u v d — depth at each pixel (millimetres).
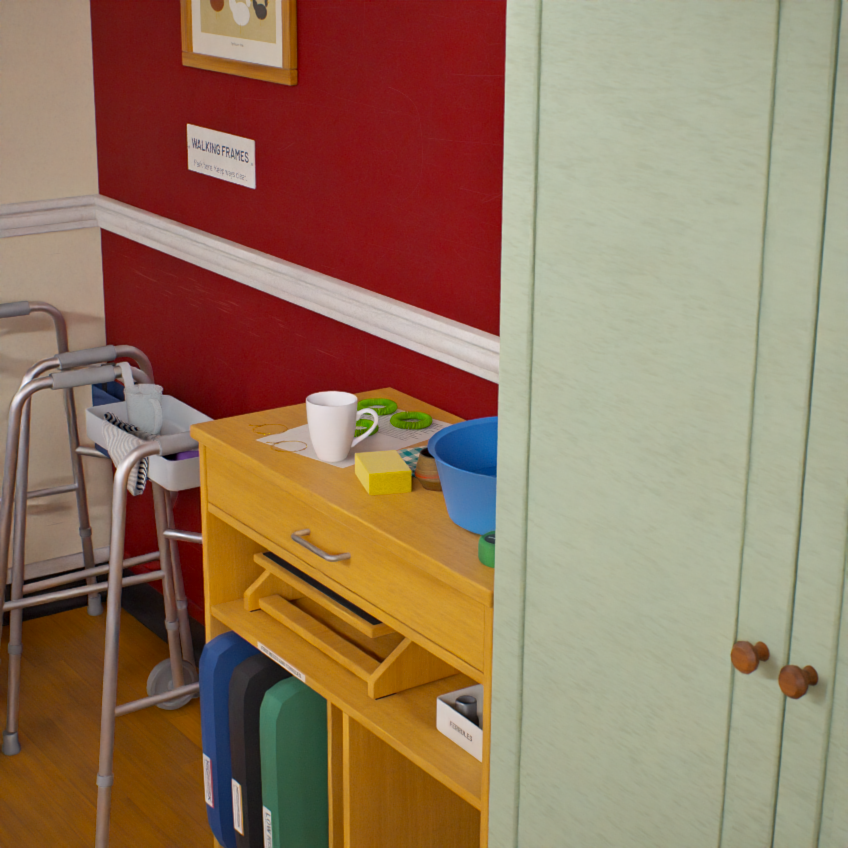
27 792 3499
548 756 2108
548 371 1975
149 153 3884
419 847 2856
